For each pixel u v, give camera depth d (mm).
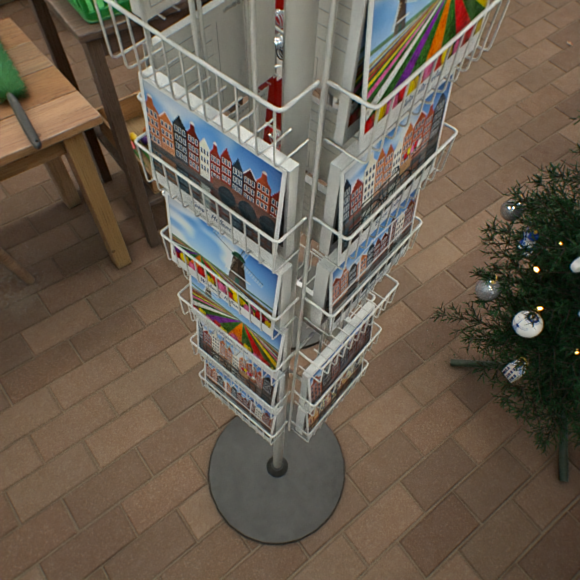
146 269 1895
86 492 1519
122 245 1811
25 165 1398
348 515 1513
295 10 408
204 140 427
